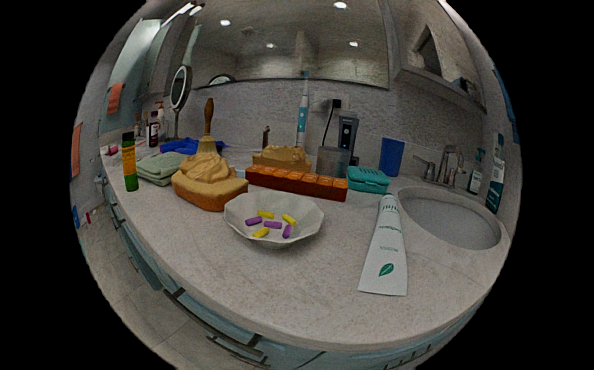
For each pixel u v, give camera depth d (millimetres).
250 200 208
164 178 245
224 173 220
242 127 665
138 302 390
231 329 162
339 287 116
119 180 219
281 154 376
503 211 123
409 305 82
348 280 123
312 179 280
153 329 252
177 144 528
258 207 210
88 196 685
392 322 71
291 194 224
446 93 348
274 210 214
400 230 170
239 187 219
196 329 499
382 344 56
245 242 161
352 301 100
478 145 366
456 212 360
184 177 216
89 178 742
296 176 286
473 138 375
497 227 129
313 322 83
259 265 134
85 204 546
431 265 122
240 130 671
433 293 84
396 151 426
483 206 256
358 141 542
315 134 583
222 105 698
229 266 126
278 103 619
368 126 539
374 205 268
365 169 353
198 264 118
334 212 239
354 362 116
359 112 537
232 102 679
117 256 620
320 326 80
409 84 448
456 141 421
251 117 666
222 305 88
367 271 127
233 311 86
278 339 82
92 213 709
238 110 678
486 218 225
